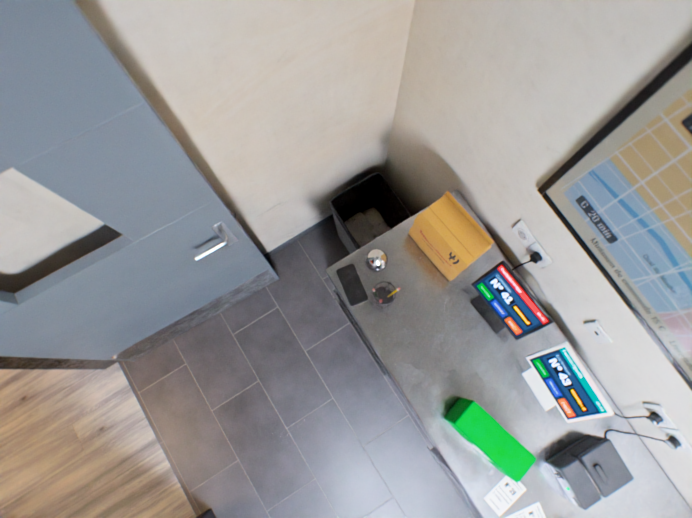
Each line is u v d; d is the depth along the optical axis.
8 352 1.488
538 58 0.998
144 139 0.940
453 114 1.462
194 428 2.357
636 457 1.497
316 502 2.276
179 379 2.416
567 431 1.516
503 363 1.569
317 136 1.678
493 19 1.056
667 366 1.186
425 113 1.632
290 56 1.205
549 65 0.981
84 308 1.509
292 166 1.775
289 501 2.276
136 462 2.314
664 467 1.488
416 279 1.638
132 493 2.278
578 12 0.842
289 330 2.483
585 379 1.359
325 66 1.331
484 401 1.538
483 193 1.577
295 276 2.556
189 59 1.017
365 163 2.188
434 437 1.509
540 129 1.125
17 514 2.248
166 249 1.452
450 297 1.623
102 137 0.870
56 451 2.322
